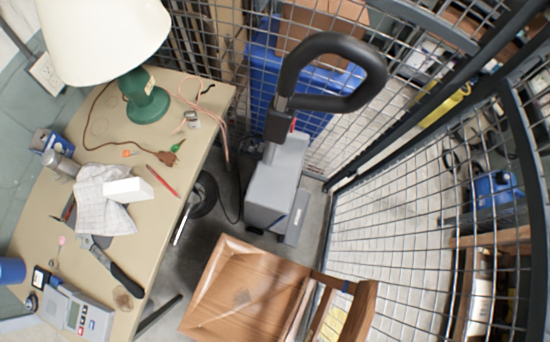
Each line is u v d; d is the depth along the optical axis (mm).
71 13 239
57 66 314
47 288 373
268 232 1237
